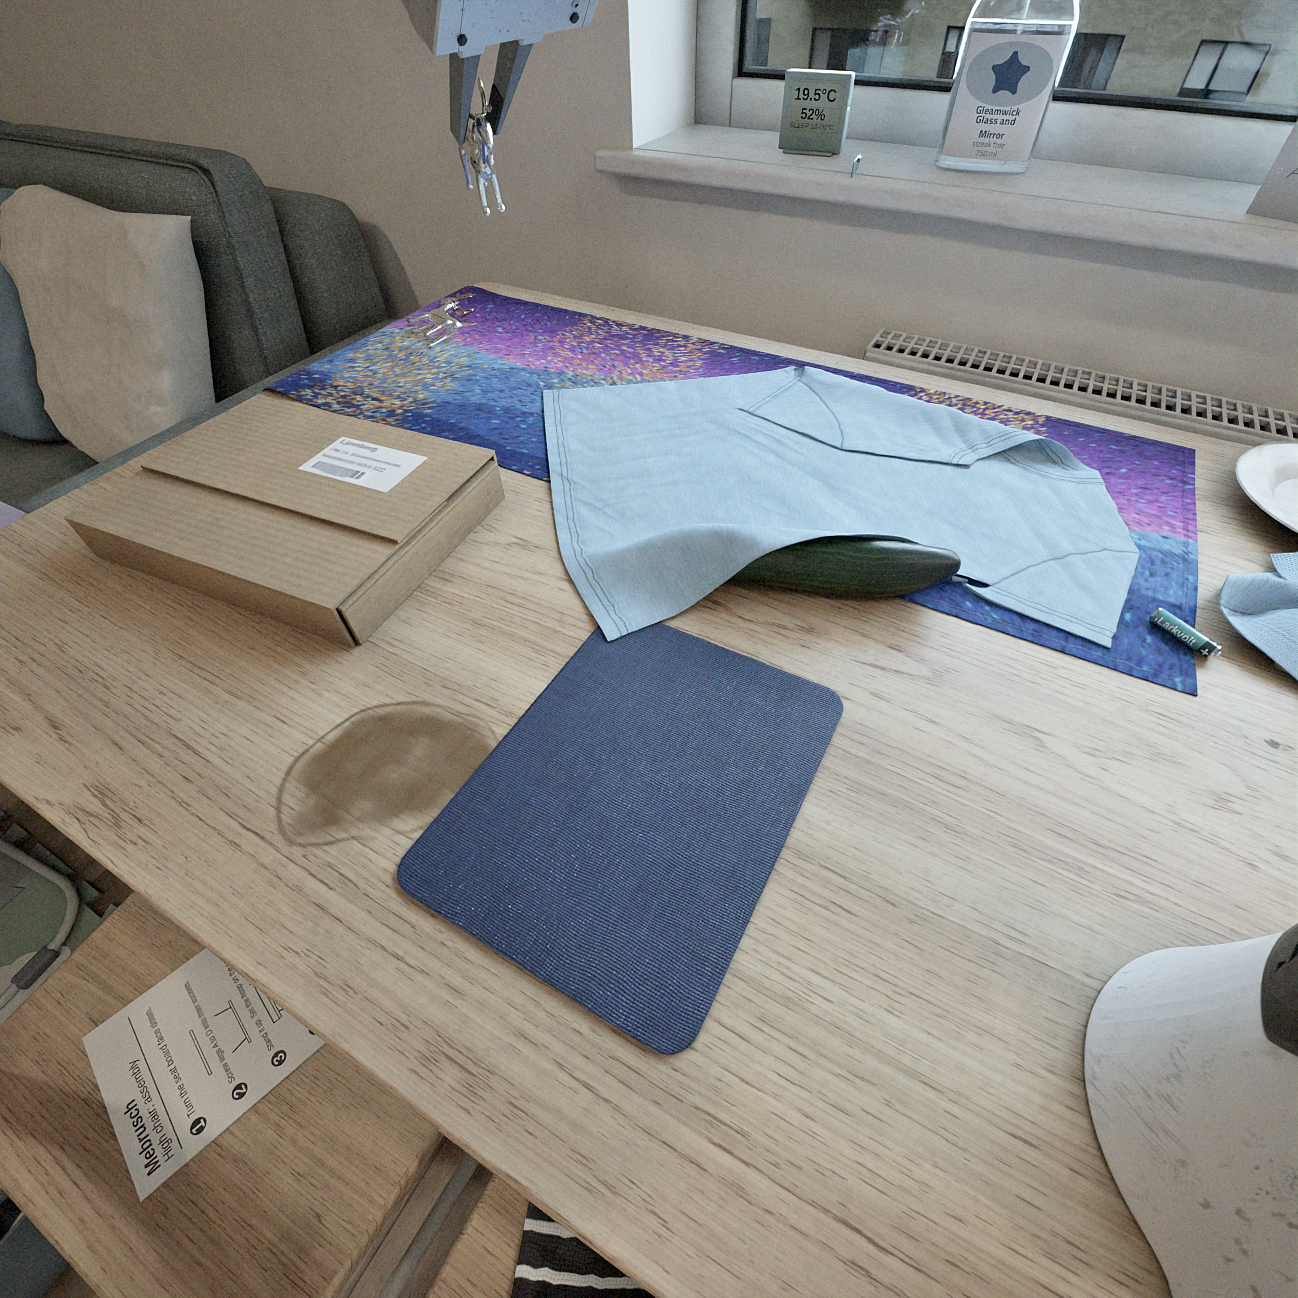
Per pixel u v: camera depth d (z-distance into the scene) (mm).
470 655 416
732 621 434
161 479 488
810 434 579
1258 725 374
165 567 448
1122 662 405
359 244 1054
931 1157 244
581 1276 424
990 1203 235
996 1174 240
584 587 452
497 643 422
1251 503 517
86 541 472
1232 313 639
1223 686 393
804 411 608
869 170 722
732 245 831
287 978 288
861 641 421
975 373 706
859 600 446
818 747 364
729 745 366
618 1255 227
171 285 874
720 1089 259
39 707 391
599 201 876
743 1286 221
